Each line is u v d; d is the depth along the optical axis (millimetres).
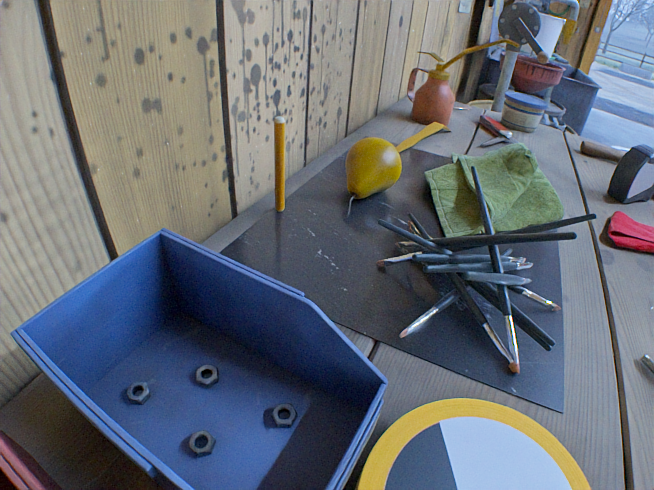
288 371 225
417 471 161
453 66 1375
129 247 263
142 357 223
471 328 266
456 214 377
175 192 290
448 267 232
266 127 375
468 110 766
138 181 251
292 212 377
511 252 347
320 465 180
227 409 201
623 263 348
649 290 314
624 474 179
